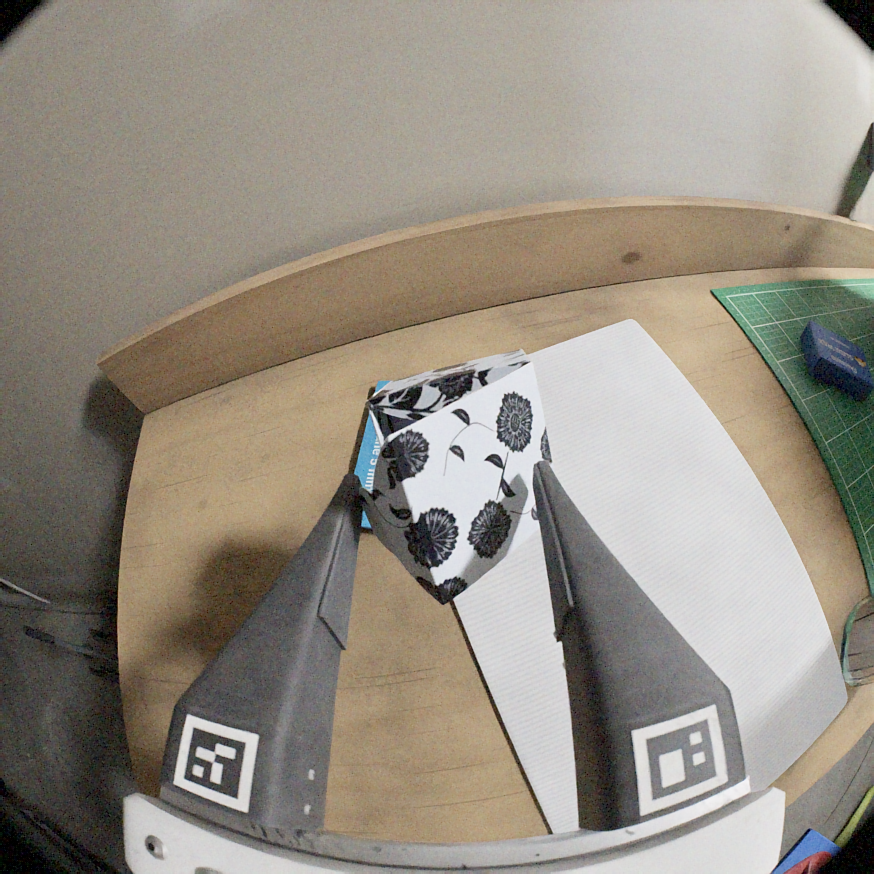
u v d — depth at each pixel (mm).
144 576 292
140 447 378
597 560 87
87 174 188
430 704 217
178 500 331
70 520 620
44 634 573
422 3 158
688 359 322
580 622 75
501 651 228
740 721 158
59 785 613
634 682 59
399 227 330
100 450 474
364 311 367
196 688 64
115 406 416
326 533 106
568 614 81
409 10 163
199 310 318
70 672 1011
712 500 250
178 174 231
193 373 377
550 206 310
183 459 356
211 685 65
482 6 163
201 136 211
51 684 964
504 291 376
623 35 175
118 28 89
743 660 182
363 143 257
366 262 324
